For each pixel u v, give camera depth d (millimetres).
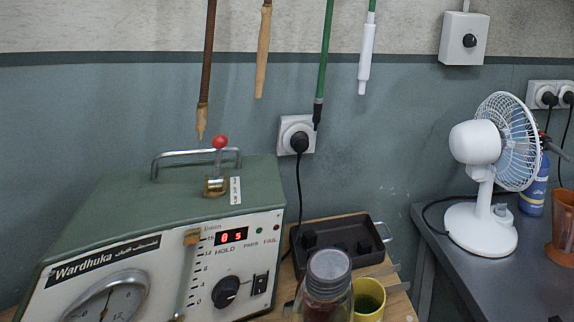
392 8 1025
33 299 610
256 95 852
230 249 697
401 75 1065
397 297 814
